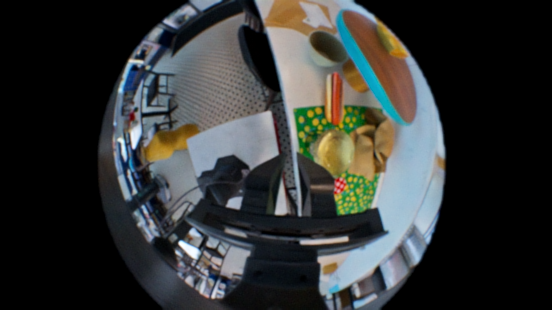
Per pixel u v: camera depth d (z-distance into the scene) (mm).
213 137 424
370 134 207
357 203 303
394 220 166
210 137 425
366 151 205
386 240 176
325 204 62
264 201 70
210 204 72
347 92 197
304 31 137
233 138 420
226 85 988
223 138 423
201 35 620
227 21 549
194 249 1019
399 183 169
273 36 160
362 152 216
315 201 65
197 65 863
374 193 284
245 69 914
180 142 941
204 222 62
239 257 2234
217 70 914
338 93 177
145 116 609
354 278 274
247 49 240
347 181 278
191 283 1785
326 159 153
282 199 494
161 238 132
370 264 213
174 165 1427
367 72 67
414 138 86
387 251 137
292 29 143
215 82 973
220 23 552
